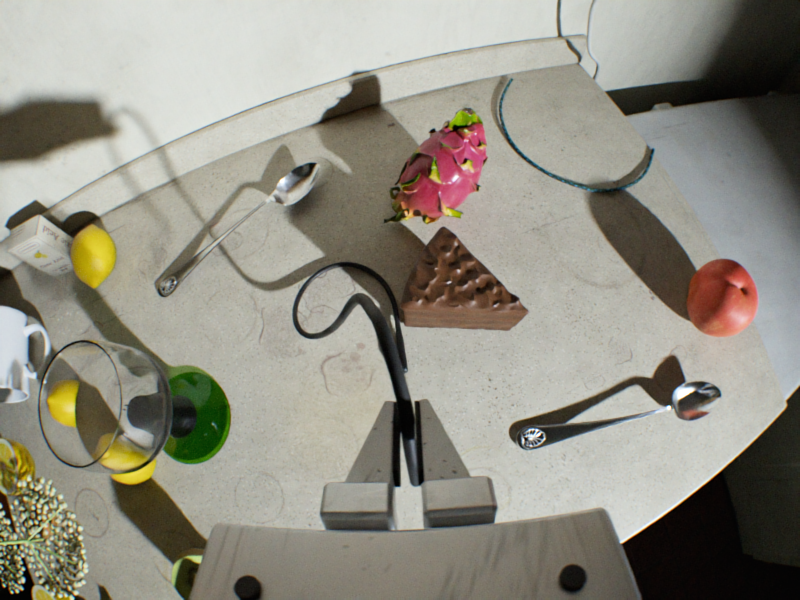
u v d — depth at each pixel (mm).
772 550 789
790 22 456
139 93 320
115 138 351
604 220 409
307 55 374
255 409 345
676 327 366
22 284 392
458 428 339
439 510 88
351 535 79
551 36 454
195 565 259
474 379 353
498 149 441
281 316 375
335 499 92
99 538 293
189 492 317
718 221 469
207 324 373
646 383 348
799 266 446
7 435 323
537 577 67
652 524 1053
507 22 415
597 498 313
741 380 344
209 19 286
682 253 396
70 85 264
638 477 317
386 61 421
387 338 132
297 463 329
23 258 333
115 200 414
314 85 416
